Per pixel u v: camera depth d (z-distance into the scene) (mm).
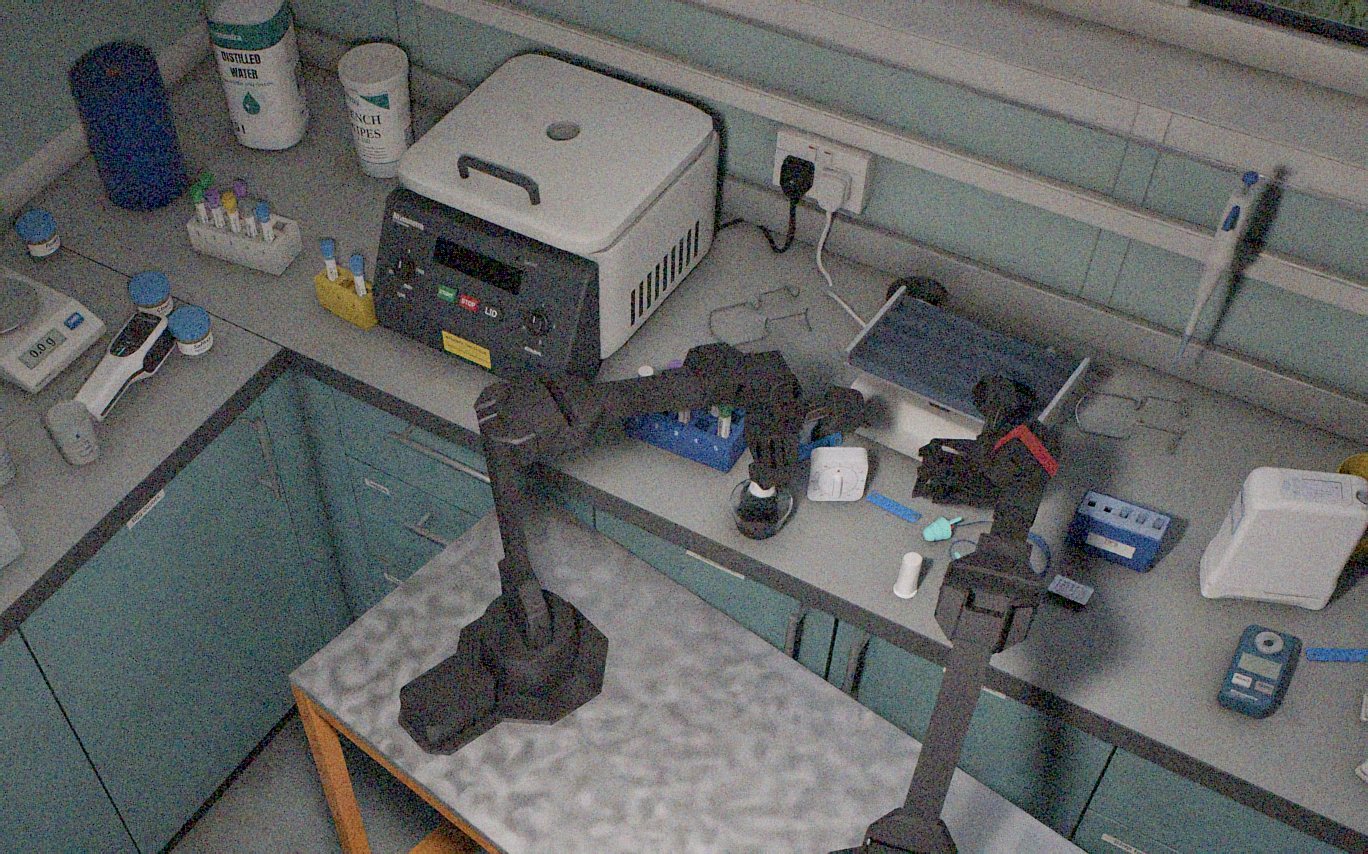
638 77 2302
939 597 1568
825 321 2230
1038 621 1915
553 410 1644
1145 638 1888
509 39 2395
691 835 1872
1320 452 2021
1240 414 2068
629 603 2071
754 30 2124
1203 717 1821
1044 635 1903
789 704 1962
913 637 1930
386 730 1993
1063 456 2055
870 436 2084
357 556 2741
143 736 2546
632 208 2042
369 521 2617
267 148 2552
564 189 2060
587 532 2144
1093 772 1978
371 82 2344
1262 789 1763
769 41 2123
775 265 2303
